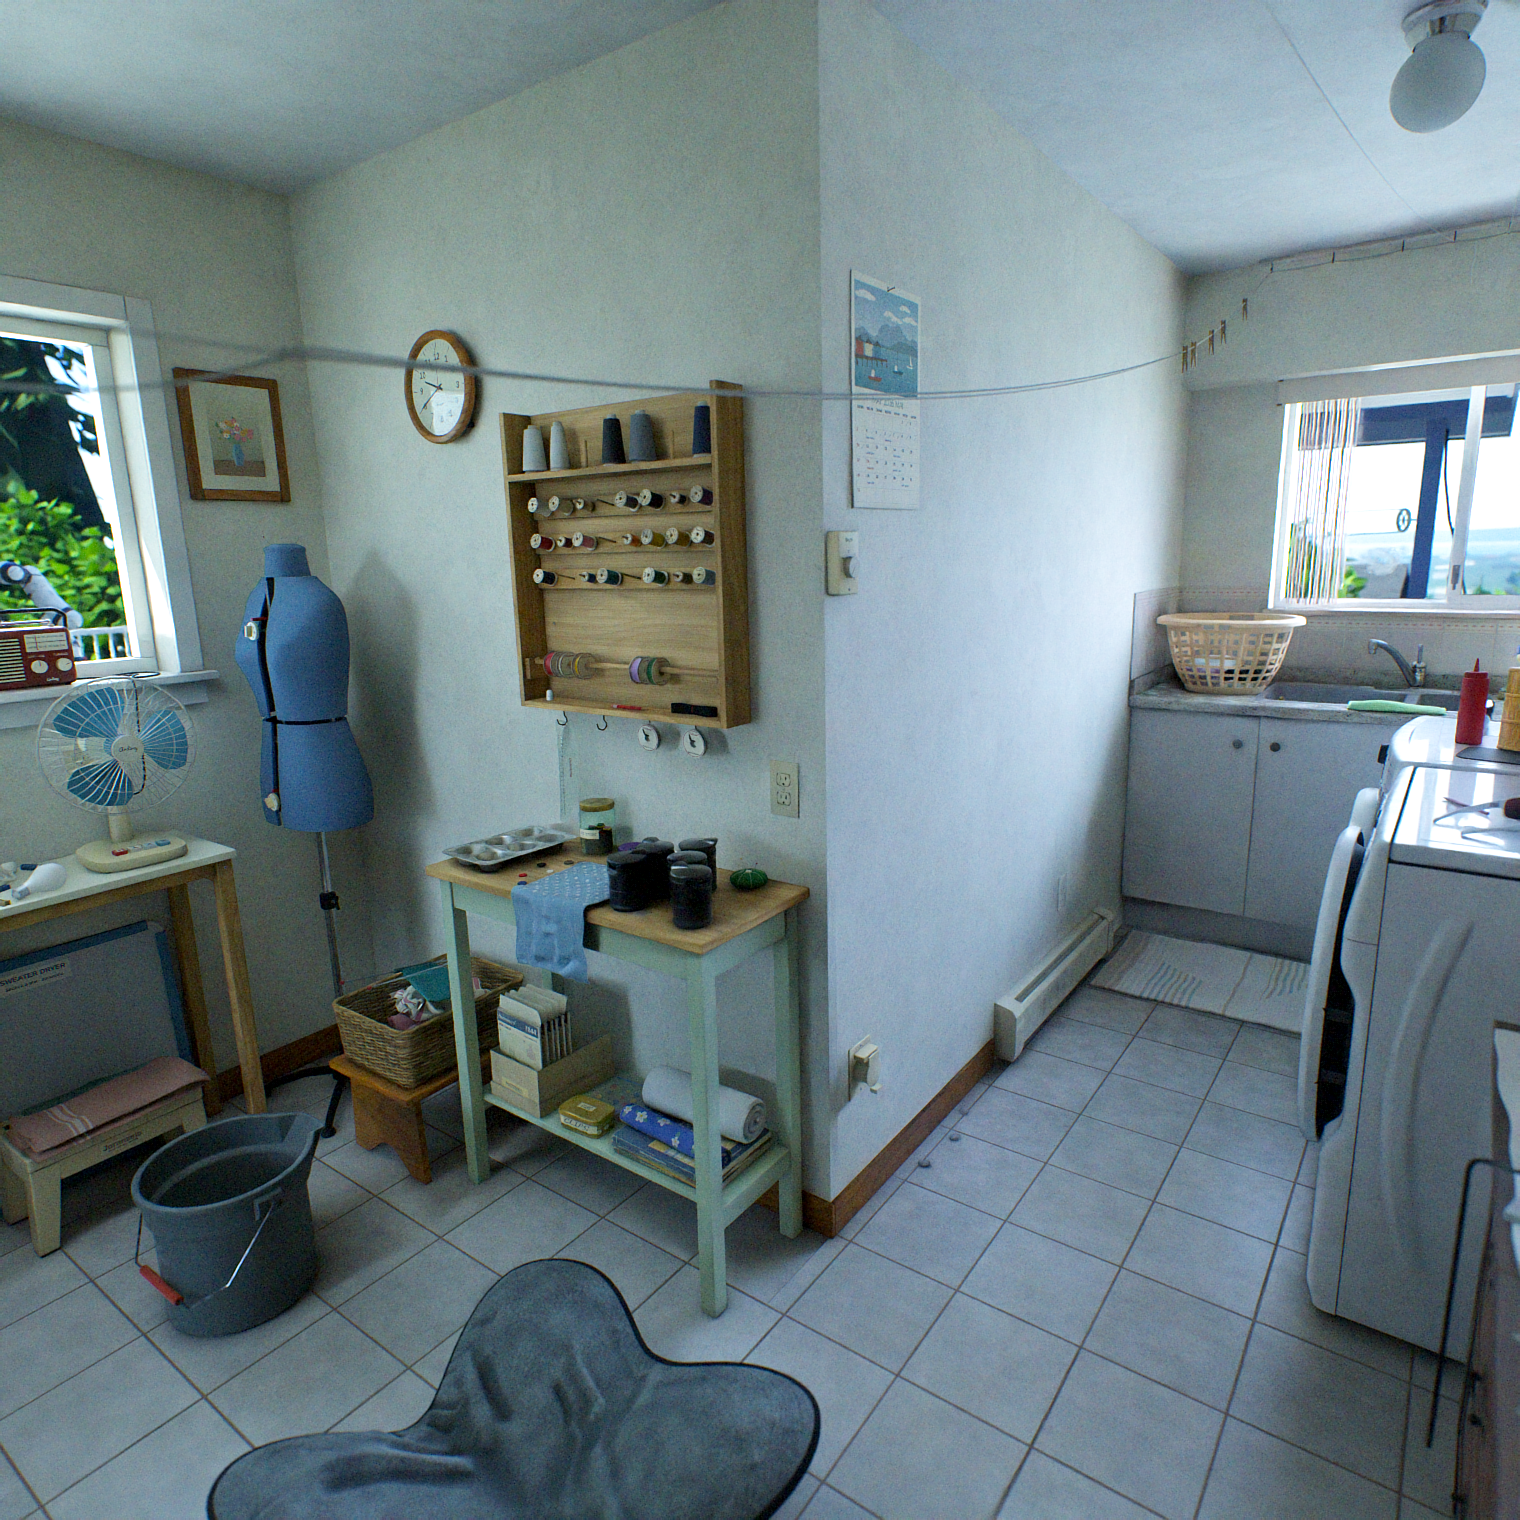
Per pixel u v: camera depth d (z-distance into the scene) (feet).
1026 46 6.294
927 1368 5.843
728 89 5.789
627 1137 6.785
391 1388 5.796
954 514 7.388
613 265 6.546
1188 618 12.473
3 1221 7.360
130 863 7.218
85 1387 5.855
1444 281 10.476
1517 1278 3.172
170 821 8.322
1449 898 5.315
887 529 6.588
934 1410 5.559
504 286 7.186
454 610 8.234
